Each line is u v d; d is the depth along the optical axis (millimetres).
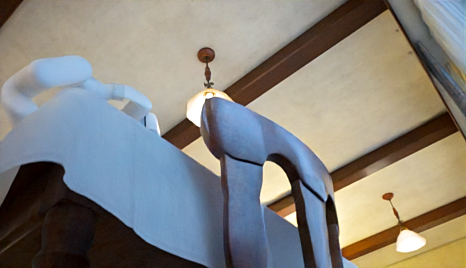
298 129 3423
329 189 745
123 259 832
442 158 3906
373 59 2934
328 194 734
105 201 401
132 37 2629
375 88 3148
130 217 429
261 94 2911
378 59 2938
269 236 718
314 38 2597
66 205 479
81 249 457
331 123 3402
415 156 3845
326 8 2594
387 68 3009
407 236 3827
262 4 2534
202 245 512
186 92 3014
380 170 3966
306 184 653
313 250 586
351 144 3631
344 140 3581
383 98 3237
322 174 732
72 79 1102
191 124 3088
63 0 2403
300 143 704
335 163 3819
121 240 774
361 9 2467
